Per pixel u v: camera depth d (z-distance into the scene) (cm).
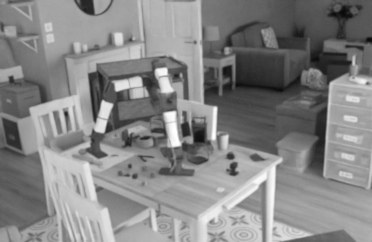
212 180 237.0
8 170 440.4
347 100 353.8
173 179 240.5
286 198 359.9
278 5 807.1
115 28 527.5
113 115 356.2
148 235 242.3
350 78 354.3
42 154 249.6
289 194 365.8
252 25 753.6
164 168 251.2
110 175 249.4
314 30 844.4
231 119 547.1
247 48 660.3
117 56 518.5
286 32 849.0
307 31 854.2
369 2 764.5
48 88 478.4
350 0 773.6
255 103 603.0
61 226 269.1
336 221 324.9
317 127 436.0
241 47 669.9
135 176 242.4
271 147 459.1
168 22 528.9
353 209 339.0
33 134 473.1
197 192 225.4
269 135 490.7
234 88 671.7
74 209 197.8
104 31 515.8
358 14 782.4
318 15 830.7
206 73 680.4
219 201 216.1
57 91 482.4
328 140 375.7
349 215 331.5
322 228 317.5
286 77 643.7
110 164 262.8
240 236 313.5
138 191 229.8
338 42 779.1
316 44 849.8
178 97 555.0
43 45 460.4
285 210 342.9
